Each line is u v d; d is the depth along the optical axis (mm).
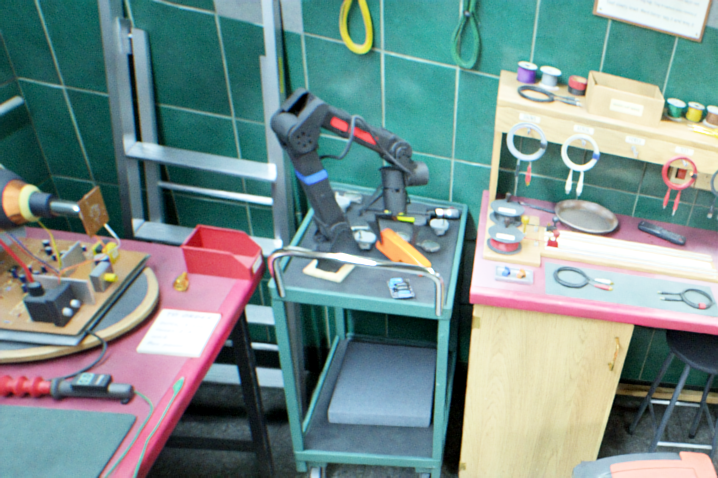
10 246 1311
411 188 2028
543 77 1815
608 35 1822
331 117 1406
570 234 1952
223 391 2253
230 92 1777
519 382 1891
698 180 2117
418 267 1508
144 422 1146
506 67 1837
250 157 1895
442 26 1747
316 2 1668
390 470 2184
